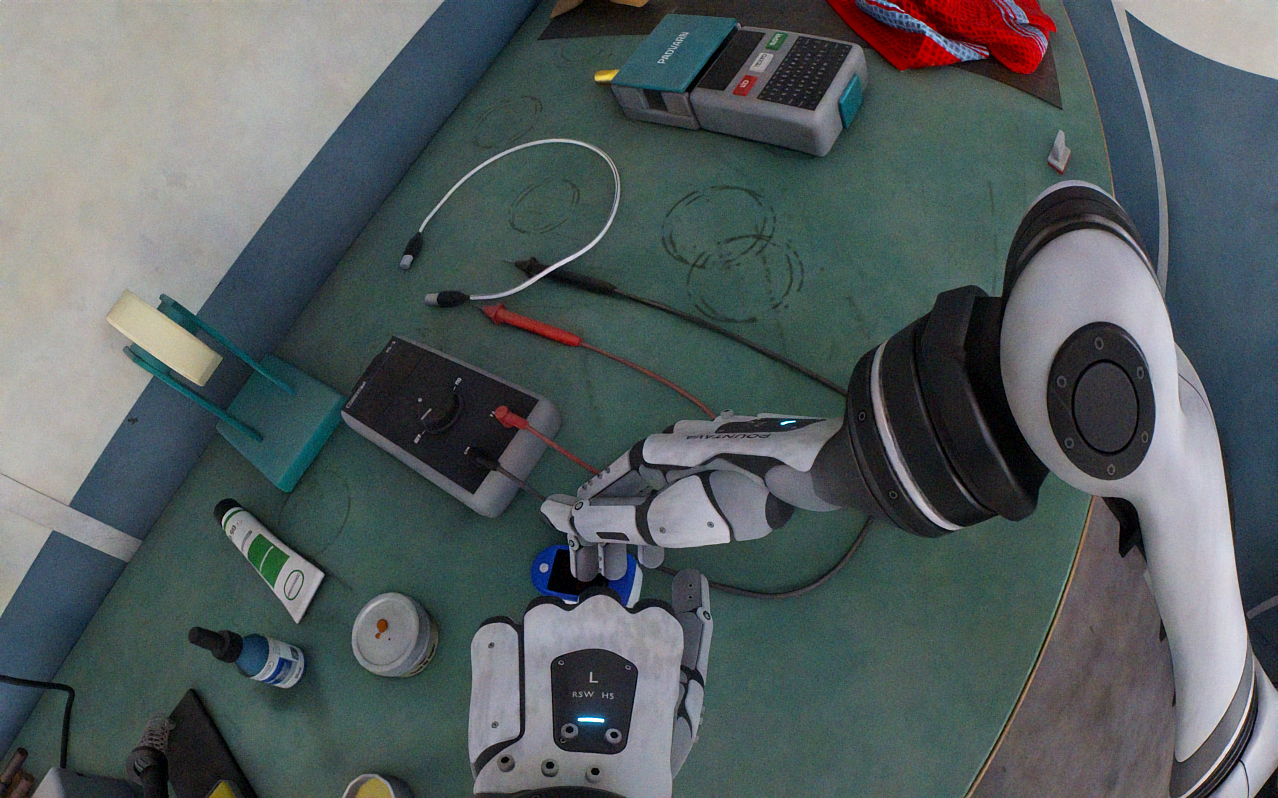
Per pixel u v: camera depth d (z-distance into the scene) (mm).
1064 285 70
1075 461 77
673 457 220
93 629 720
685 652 220
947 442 117
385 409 501
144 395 662
